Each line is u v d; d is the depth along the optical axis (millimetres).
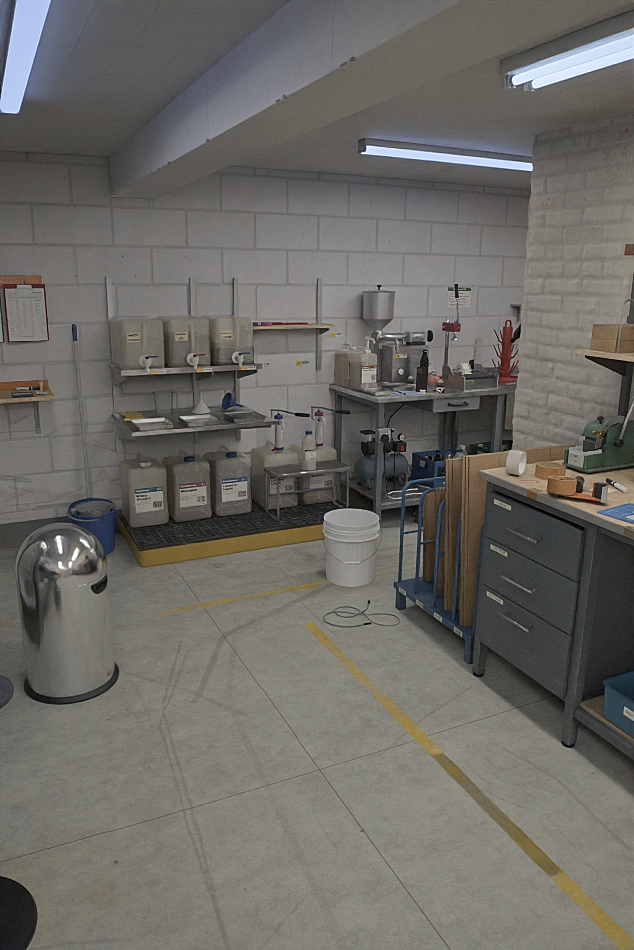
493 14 1225
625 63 2189
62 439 4352
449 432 5493
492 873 1988
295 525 4448
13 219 3945
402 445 5022
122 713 2719
